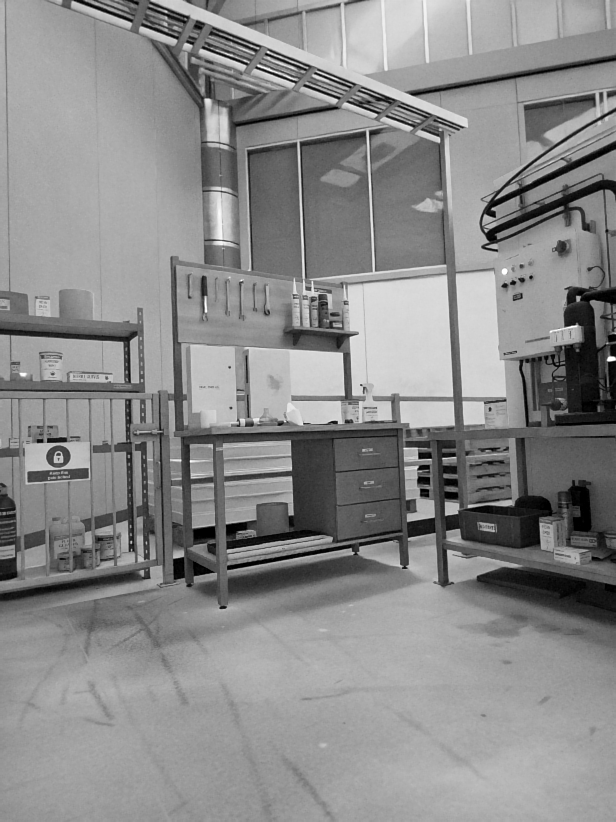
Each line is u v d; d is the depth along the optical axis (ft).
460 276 24.260
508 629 6.855
